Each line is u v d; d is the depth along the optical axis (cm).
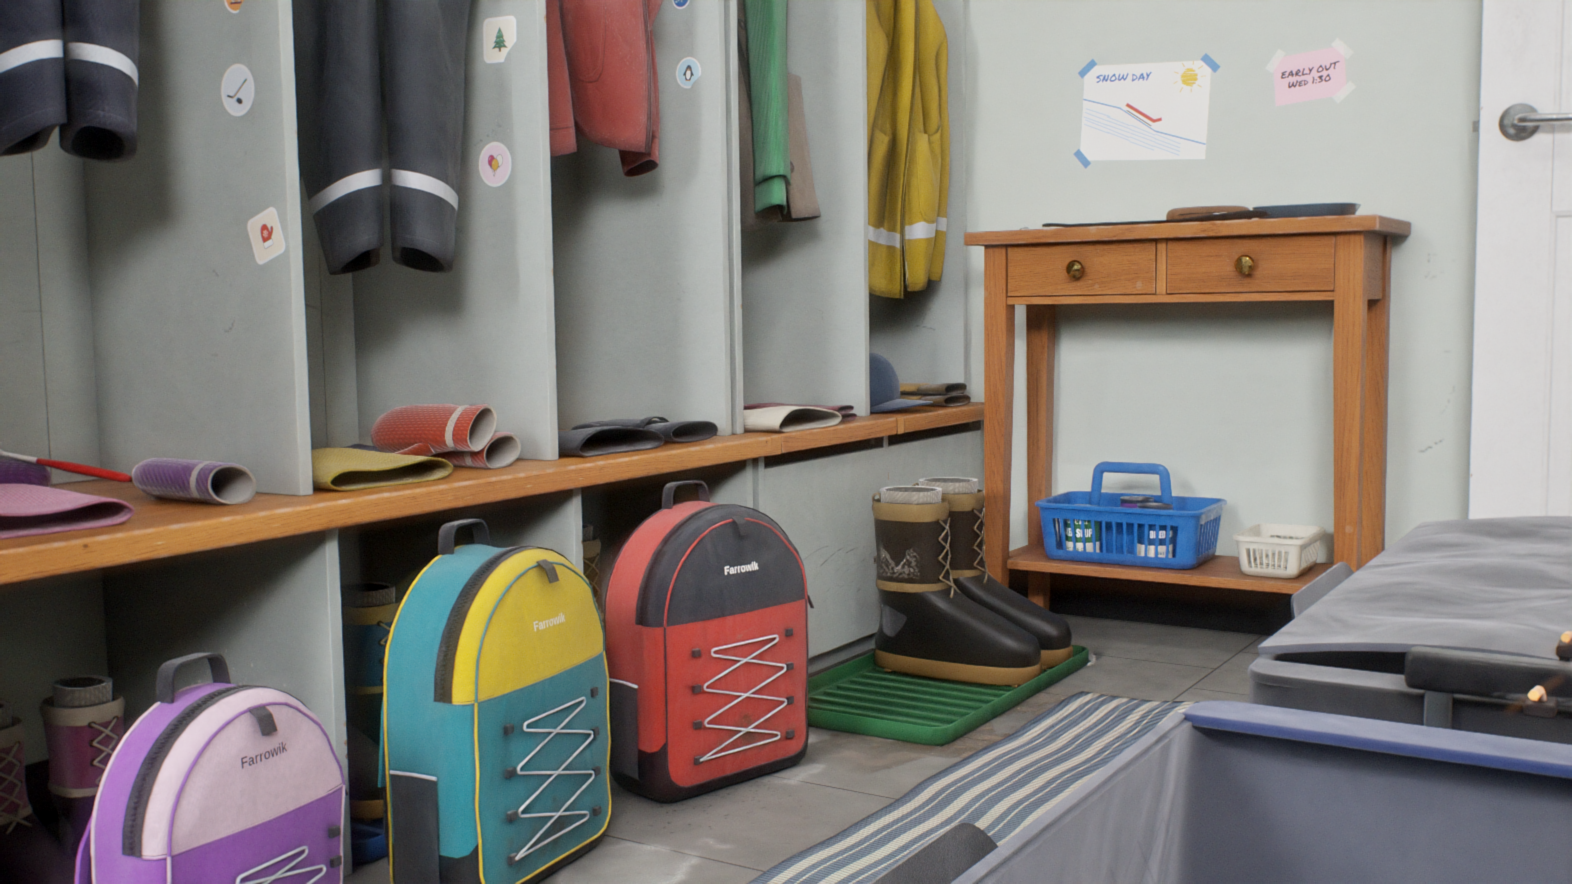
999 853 69.9
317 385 222.1
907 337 326.3
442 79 191.0
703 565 197.8
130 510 151.9
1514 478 253.6
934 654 258.0
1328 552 286.2
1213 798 94.5
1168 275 269.9
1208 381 295.9
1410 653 96.7
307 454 172.8
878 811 191.4
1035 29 309.0
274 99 168.9
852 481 272.7
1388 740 86.6
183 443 183.2
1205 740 93.8
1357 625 112.5
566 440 213.2
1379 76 274.0
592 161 254.8
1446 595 120.3
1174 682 258.6
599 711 179.1
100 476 171.6
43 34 149.0
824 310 286.9
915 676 263.0
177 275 181.0
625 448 222.7
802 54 284.6
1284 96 283.1
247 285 174.2
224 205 175.2
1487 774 86.8
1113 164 302.5
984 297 289.4
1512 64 248.1
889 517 260.6
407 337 221.6
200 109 176.0
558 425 264.1
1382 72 273.7
